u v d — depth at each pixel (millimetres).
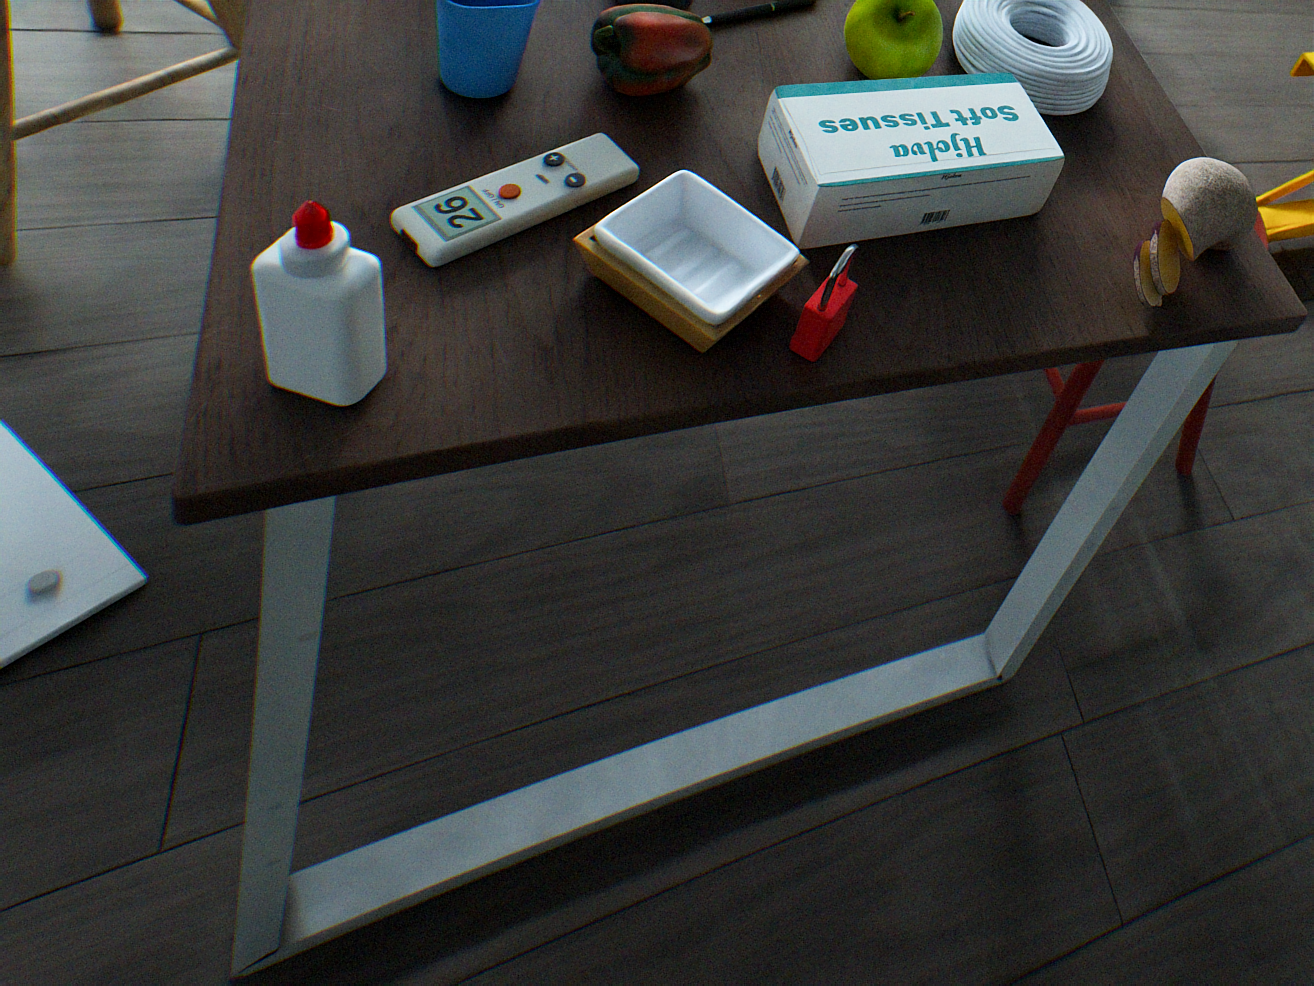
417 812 1182
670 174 904
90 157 1581
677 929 1181
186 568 1271
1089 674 1500
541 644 1313
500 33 856
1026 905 1295
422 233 772
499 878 1166
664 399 758
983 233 977
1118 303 972
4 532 1242
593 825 1198
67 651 1198
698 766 1253
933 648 1452
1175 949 1320
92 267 1474
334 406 690
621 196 871
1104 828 1378
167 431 1361
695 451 1533
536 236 819
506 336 755
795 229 889
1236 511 1774
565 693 1287
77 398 1361
